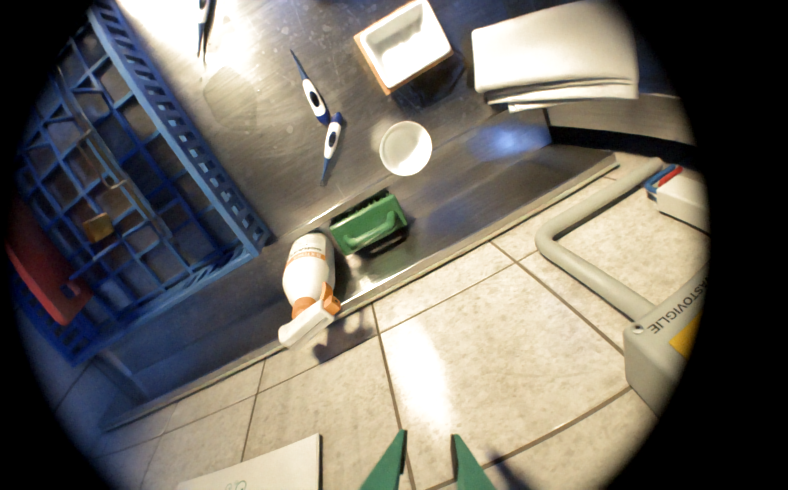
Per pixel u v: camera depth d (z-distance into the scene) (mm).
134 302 584
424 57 450
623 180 346
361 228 534
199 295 605
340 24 454
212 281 486
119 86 453
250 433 362
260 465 302
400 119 514
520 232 422
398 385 317
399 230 575
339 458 276
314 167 532
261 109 490
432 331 356
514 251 396
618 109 368
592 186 416
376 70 451
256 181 532
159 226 500
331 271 468
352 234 537
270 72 471
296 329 354
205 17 423
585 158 440
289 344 361
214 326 635
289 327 372
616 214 345
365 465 258
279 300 592
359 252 585
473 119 523
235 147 509
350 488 245
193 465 357
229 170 522
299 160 526
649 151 402
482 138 537
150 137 477
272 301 605
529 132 539
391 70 465
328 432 309
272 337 486
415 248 487
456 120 522
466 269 418
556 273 327
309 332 355
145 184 516
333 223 572
